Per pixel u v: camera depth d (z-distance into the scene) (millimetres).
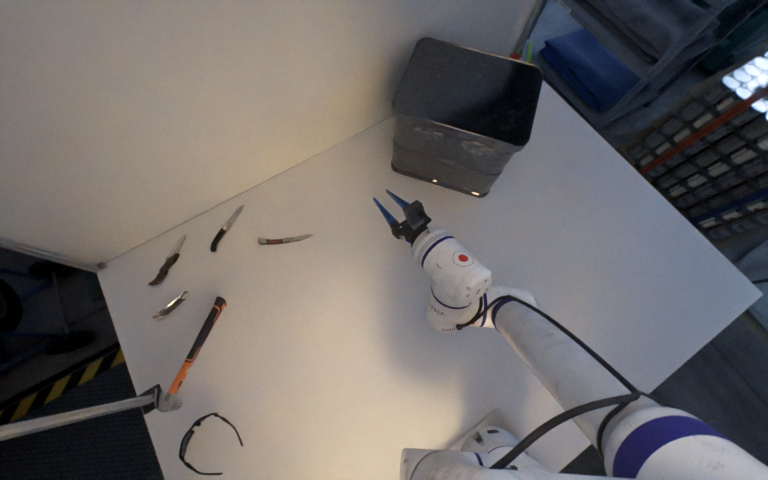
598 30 1839
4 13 506
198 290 1075
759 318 1776
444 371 995
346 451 920
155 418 944
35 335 1513
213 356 1004
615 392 366
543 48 2282
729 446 268
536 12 1255
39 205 801
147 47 650
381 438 931
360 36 915
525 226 1165
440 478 497
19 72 574
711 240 1802
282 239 1128
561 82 2220
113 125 740
